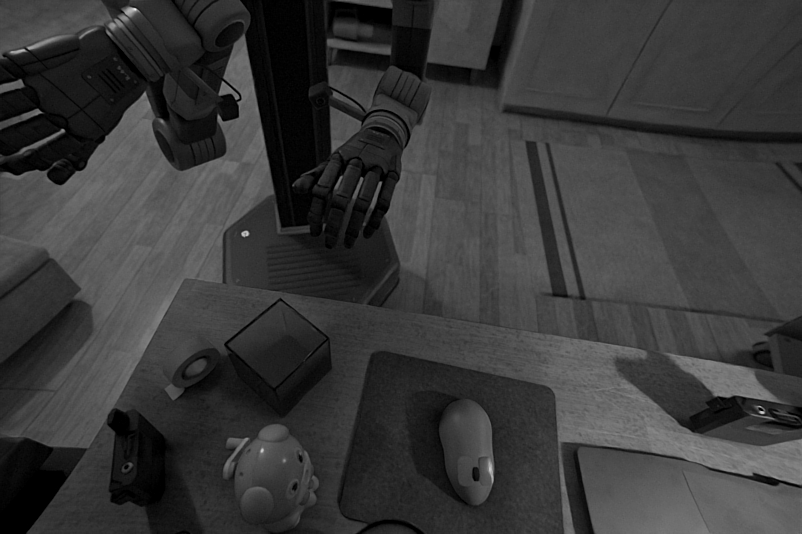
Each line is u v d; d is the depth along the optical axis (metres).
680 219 1.824
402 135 0.541
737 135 2.214
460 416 0.464
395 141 0.533
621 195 1.892
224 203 1.694
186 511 0.425
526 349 0.561
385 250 1.284
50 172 0.460
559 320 1.475
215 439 0.466
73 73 0.432
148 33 0.451
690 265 1.669
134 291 1.421
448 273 1.563
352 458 0.461
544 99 2.127
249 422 0.479
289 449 0.379
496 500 0.448
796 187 1.991
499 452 0.477
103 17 2.489
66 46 0.432
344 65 2.408
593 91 2.067
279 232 1.284
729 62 1.922
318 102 0.581
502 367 0.542
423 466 0.462
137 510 0.424
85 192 1.674
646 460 0.475
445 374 0.527
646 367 0.558
